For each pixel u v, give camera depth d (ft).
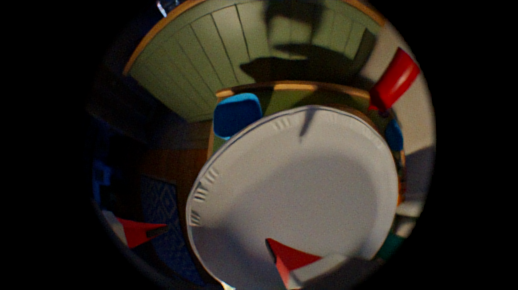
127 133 2.150
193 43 0.727
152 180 2.777
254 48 0.965
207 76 1.347
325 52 0.850
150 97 3.855
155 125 3.939
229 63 1.176
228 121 0.756
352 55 0.693
